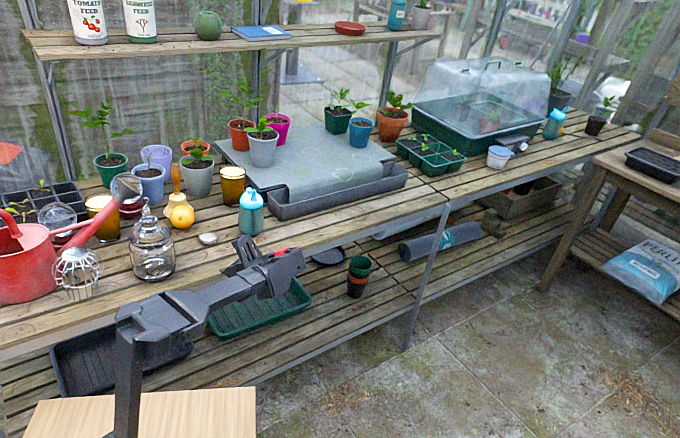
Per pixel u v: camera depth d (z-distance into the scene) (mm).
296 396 1852
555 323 2374
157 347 702
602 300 2562
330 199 1487
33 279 1041
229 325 1715
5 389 1426
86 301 1096
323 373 1952
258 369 1580
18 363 1502
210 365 1580
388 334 2168
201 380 1522
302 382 1906
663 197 1965
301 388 1883
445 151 1837
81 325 1054
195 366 1561
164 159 1465
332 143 1741
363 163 1643
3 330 994
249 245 1029
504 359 2139
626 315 2488
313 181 1505
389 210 1551
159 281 1159
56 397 1430
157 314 744
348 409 1834
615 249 2454
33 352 1534
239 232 1355
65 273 1143
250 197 1296
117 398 779
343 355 2039
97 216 1131
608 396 2051
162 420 1059
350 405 1849
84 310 1060
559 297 2537
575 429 1896
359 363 2016
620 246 2471
